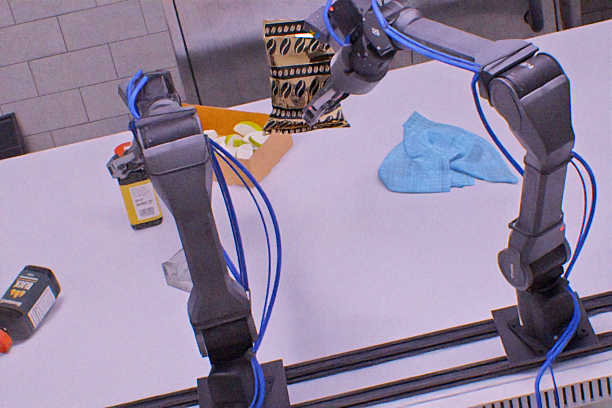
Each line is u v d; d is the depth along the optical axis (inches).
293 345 96.25
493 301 96.11
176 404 93.30
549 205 84.94
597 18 161.42
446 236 102.29
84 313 102.80
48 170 118.01
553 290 88.79
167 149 82.66
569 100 81.83
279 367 93.16
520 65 81.59
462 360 92.29
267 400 90.91
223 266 85.80
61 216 112.61
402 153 110.41
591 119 110.11
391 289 98.90
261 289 101.37
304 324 97.69
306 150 113.67
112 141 119.69
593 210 88.96
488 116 112.85
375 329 96.03
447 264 99.89
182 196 82.94
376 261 101.51
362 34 91.58
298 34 97.41
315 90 98.02
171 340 98.85
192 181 82.92
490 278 97.96
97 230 110.32
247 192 110.70
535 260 87.56
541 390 89.21
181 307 101.40
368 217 105.59
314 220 106.46
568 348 89.83
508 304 95.62
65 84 159.34
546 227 86.17
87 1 154.89
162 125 83.32
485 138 110.64
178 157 82.71
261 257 104.17
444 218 103.91
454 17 124.21
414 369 92.43
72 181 116.13
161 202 111.69
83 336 100.85
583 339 90.21
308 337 96.60
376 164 110.54
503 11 124.36
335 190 108.88
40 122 161.29
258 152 110.57
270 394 91.37
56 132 162.07
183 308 101.28
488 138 110.57
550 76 81.29
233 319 87.80
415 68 120.12
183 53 123.50
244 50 123.89
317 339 96.29
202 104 126.01
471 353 92.64
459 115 113.66
